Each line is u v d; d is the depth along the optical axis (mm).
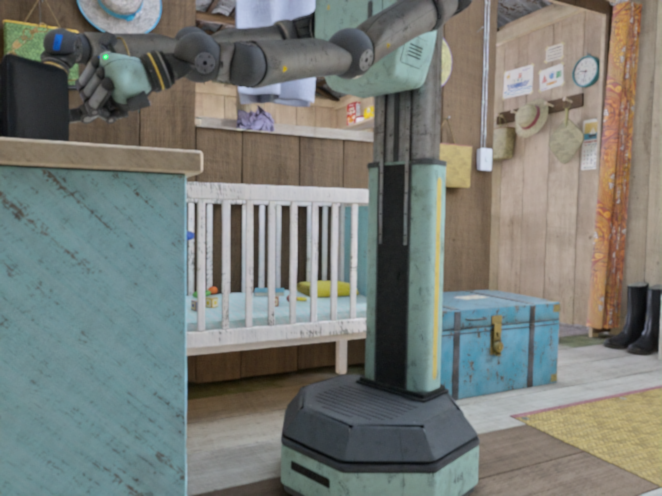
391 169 1523
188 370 2312
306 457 1328
